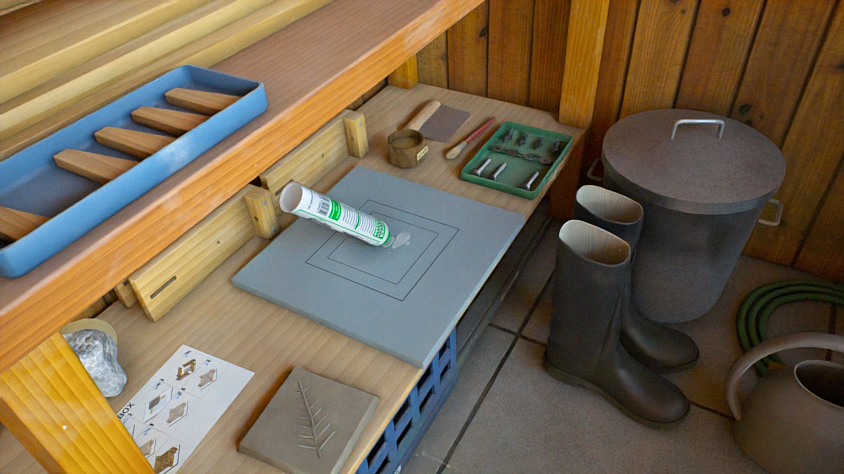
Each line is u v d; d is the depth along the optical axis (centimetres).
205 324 103.0
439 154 139.1
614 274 102.1
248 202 114.3
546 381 126.2
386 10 56.7
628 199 114.0
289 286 106.4
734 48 125.0
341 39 52.1
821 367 104.2
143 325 103.6
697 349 127.0
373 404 88.0
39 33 44.6
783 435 102.4
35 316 30.8
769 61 123.1
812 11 114.4
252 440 84.0
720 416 118.0
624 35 134.9
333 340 98.9
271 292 105.5
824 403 96.8
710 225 115.0
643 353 125.5
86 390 39.9
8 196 36.1
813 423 98.3
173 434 87.1
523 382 126.3
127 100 41.8
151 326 103.3
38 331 31.2
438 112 152.1
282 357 96.8
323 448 82.5
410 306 101.3
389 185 127.8
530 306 142.3
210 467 83.0
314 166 130.6
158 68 46.0
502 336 135.9
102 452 42.6
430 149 140.9
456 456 114.5
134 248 34.9
